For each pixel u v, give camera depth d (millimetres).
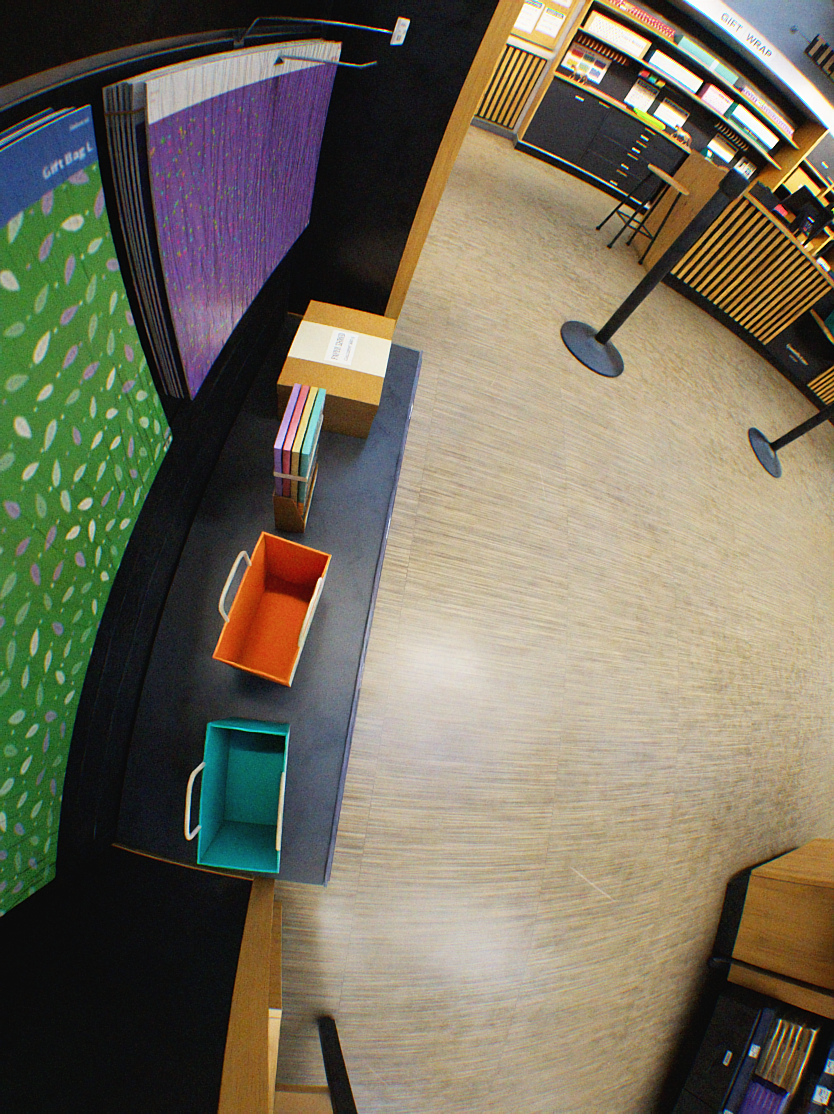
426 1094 512
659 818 942
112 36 89
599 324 1649
